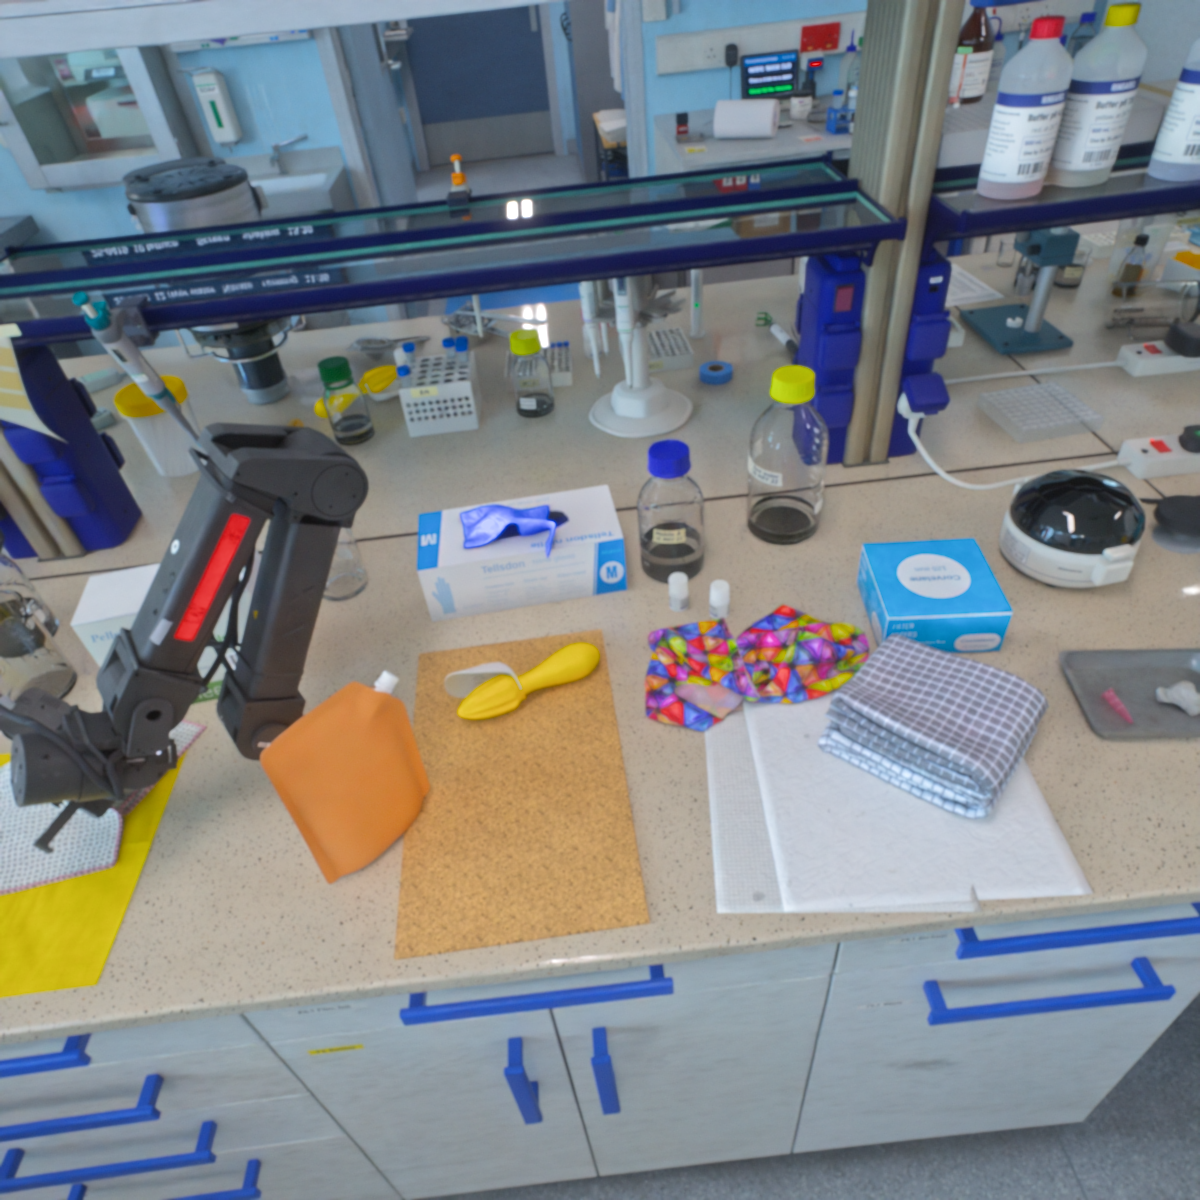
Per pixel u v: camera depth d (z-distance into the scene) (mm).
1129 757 821
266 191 3265
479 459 1367
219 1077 908
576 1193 1346
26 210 3343
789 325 1662
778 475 1049
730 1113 1121
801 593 1048
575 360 1623
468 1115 1047
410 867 794
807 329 1174
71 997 730
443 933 740
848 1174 1333
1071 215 939
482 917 748
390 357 1713
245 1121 998
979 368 1457
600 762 869
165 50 3031
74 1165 1042
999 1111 1203
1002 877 736
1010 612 900
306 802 711
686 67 3142
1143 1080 1399
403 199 3947
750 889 749
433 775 875
